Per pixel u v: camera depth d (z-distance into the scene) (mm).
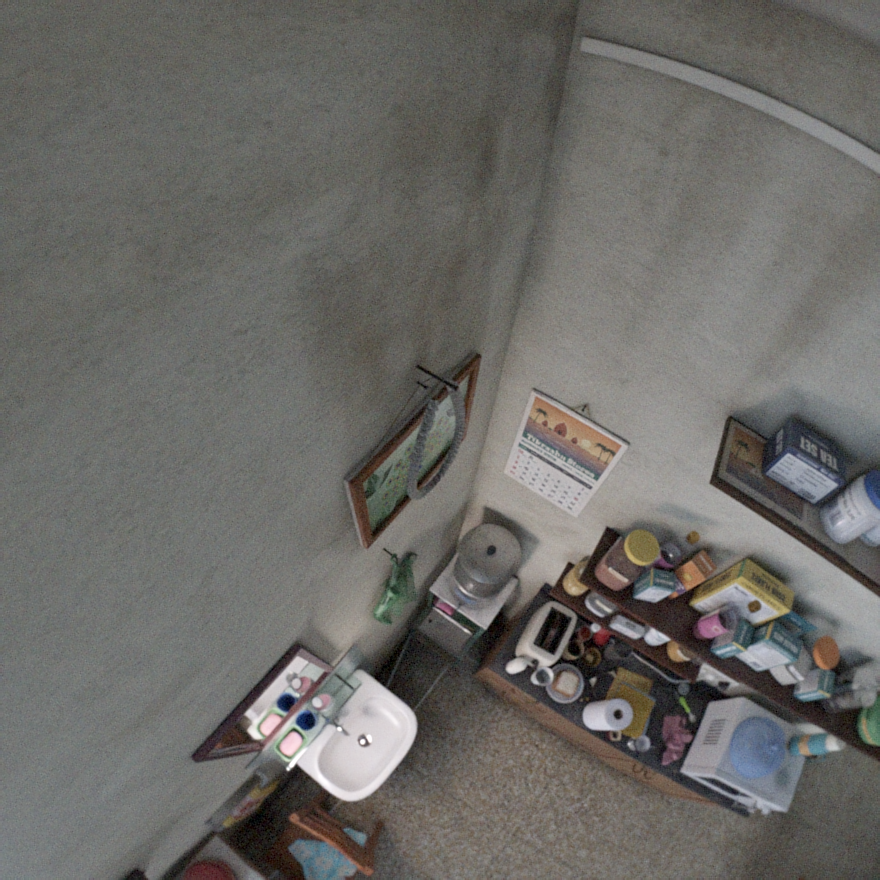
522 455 1365
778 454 674
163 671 511
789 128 422
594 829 1821
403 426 773
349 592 1067
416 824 1860
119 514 339
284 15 218
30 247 180
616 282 797
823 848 1475
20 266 180
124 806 568
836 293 520
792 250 534
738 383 751
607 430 1067
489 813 1906
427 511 1297
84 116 165
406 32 307
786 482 690
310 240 377
